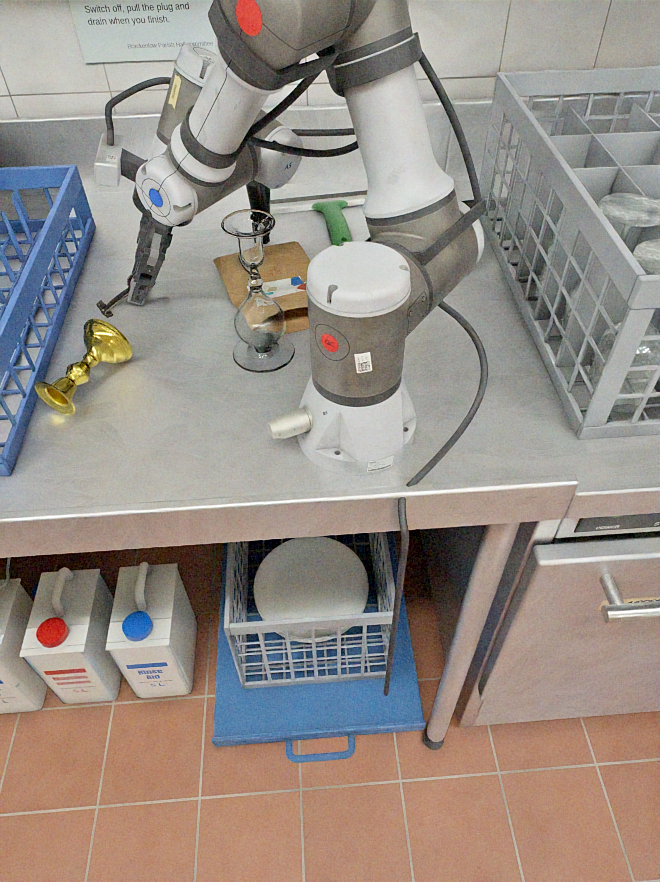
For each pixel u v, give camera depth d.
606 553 0.796
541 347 0.769
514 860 1.188
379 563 1.344
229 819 1.238
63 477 0.657
